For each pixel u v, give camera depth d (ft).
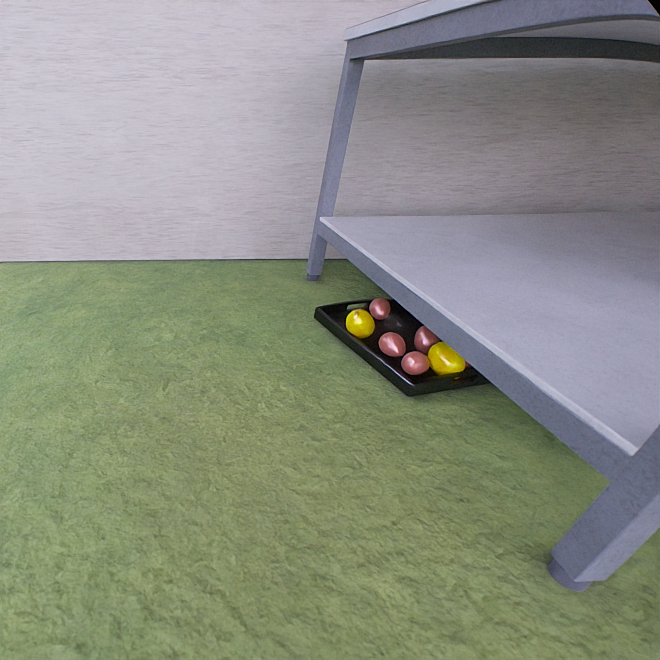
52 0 4.443
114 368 3.687
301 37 4.652
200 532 2.310
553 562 2.095
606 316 2.714
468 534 2.292
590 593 2.025
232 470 2.691
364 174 5.440
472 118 5.120
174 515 2.404
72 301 4.871
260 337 4.146
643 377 2.136
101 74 4.799
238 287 5.206
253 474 2.662
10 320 4.471
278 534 2.297
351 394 3.362
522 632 1.878
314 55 4.742
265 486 2.580
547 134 5.236
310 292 5.077
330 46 4.701
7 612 1.950
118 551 2.214
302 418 3.117
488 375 2.455
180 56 4.722
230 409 3.208
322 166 5.378
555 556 2.070
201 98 4.945
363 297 4.954
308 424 3.060
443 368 3.342
